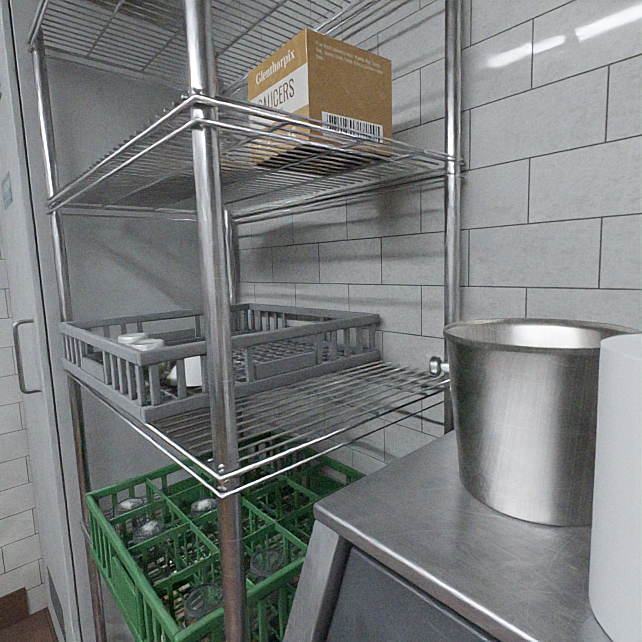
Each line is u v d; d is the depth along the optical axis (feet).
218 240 1.389
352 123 2.088
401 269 2.803
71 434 3.600
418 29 2.522
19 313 4.168
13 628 4.900
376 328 3.024
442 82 2.442
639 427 0.867
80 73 3.462
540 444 1.331
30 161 3.280
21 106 3.243
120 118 3.685
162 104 3.914
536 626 1.010
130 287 3.837
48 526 4.226
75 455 3.631
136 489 3.998
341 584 1.477
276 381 2.352
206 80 1.325
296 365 2.451
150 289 3.957
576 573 1.174
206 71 1.323
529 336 1.854
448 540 1.330
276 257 3.844
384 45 2.717
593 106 1.904
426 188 2.596
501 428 1.390
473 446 1.506
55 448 3.533
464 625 1.167
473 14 2.266
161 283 4.021
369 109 2.149
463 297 2.486
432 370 1.729
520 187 2.179
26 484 4.965
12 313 4.652
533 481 1.365
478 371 1.420
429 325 2.684
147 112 3.831
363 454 3.261
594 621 1.019
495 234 2.303
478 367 1.417
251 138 1.767
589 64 1.899
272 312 3.984
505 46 2.161
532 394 1.309
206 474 3.365
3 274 4.686
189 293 4.214
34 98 3.270
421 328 2.733
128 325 3.848
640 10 1.747
